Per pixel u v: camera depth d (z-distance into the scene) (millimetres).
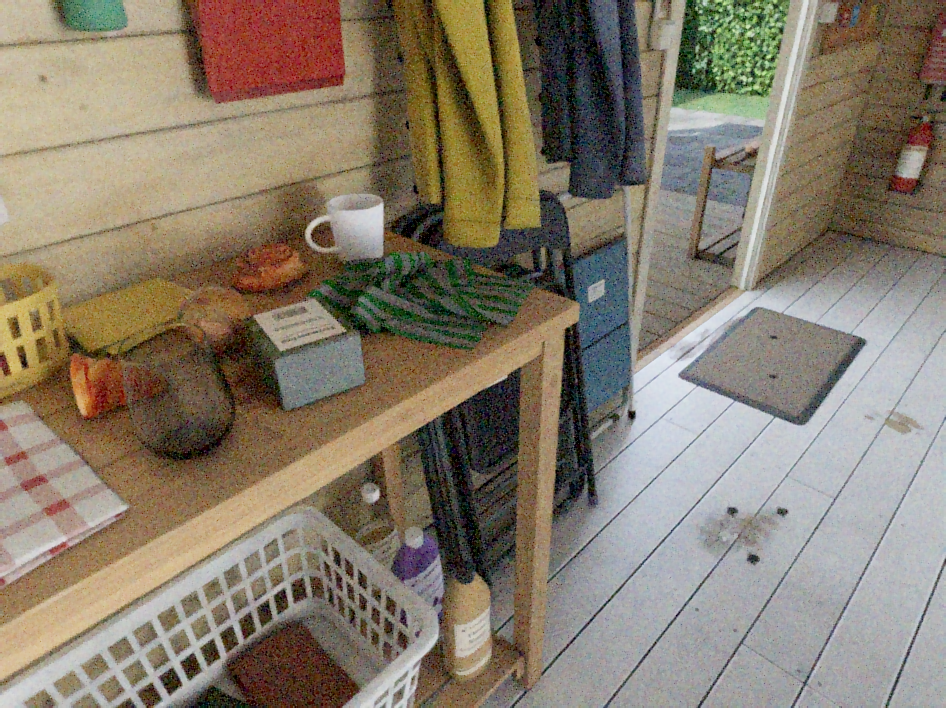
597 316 1760
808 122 2670
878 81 3084
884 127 3140
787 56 2383
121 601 519
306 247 1018
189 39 834
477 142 997
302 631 1227
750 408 2094
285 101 961
